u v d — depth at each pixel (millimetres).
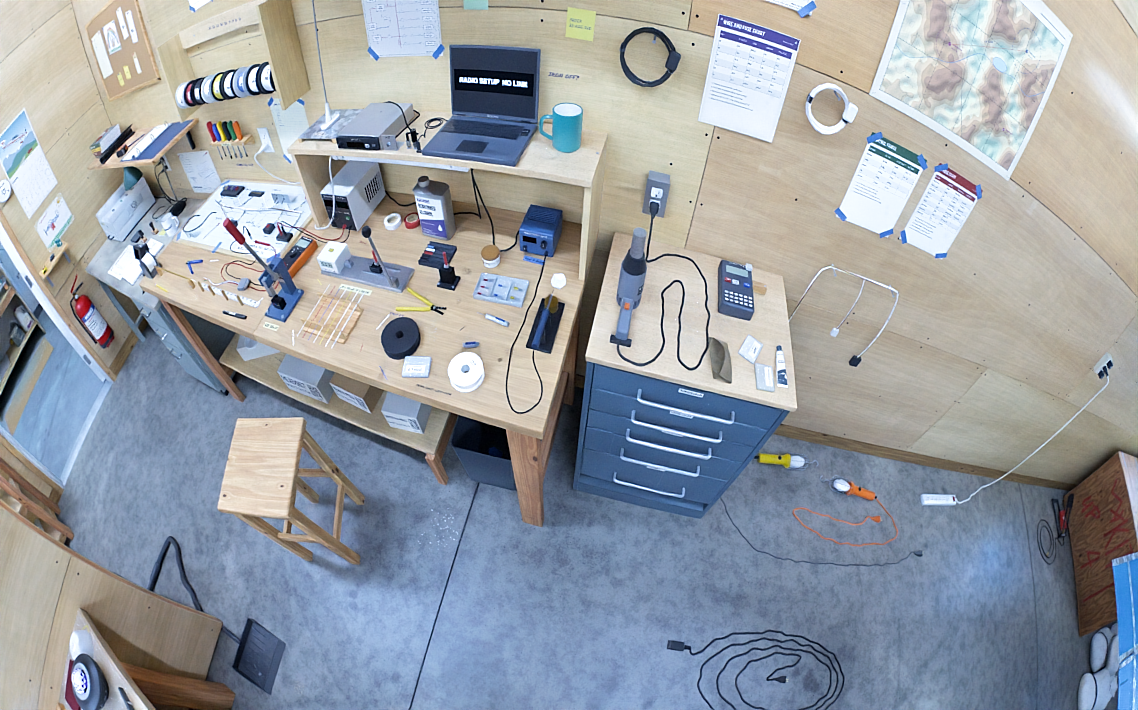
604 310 1207
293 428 1215
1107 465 1177
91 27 905
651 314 1207
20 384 1627
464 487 1805
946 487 1796
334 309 1158
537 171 1027
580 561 1652
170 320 1460
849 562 1616
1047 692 883
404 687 1300
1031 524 1567
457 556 1631
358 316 1148
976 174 828
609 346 1137
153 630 856
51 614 402
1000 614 1299
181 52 1078
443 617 1482
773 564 1638
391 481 1790
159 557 1328
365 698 1247
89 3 799
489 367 1083
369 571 1551
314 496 1660
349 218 1313
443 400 1022
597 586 1595
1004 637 1213
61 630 425
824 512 1767
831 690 1286
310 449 1302
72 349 1967
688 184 1213
